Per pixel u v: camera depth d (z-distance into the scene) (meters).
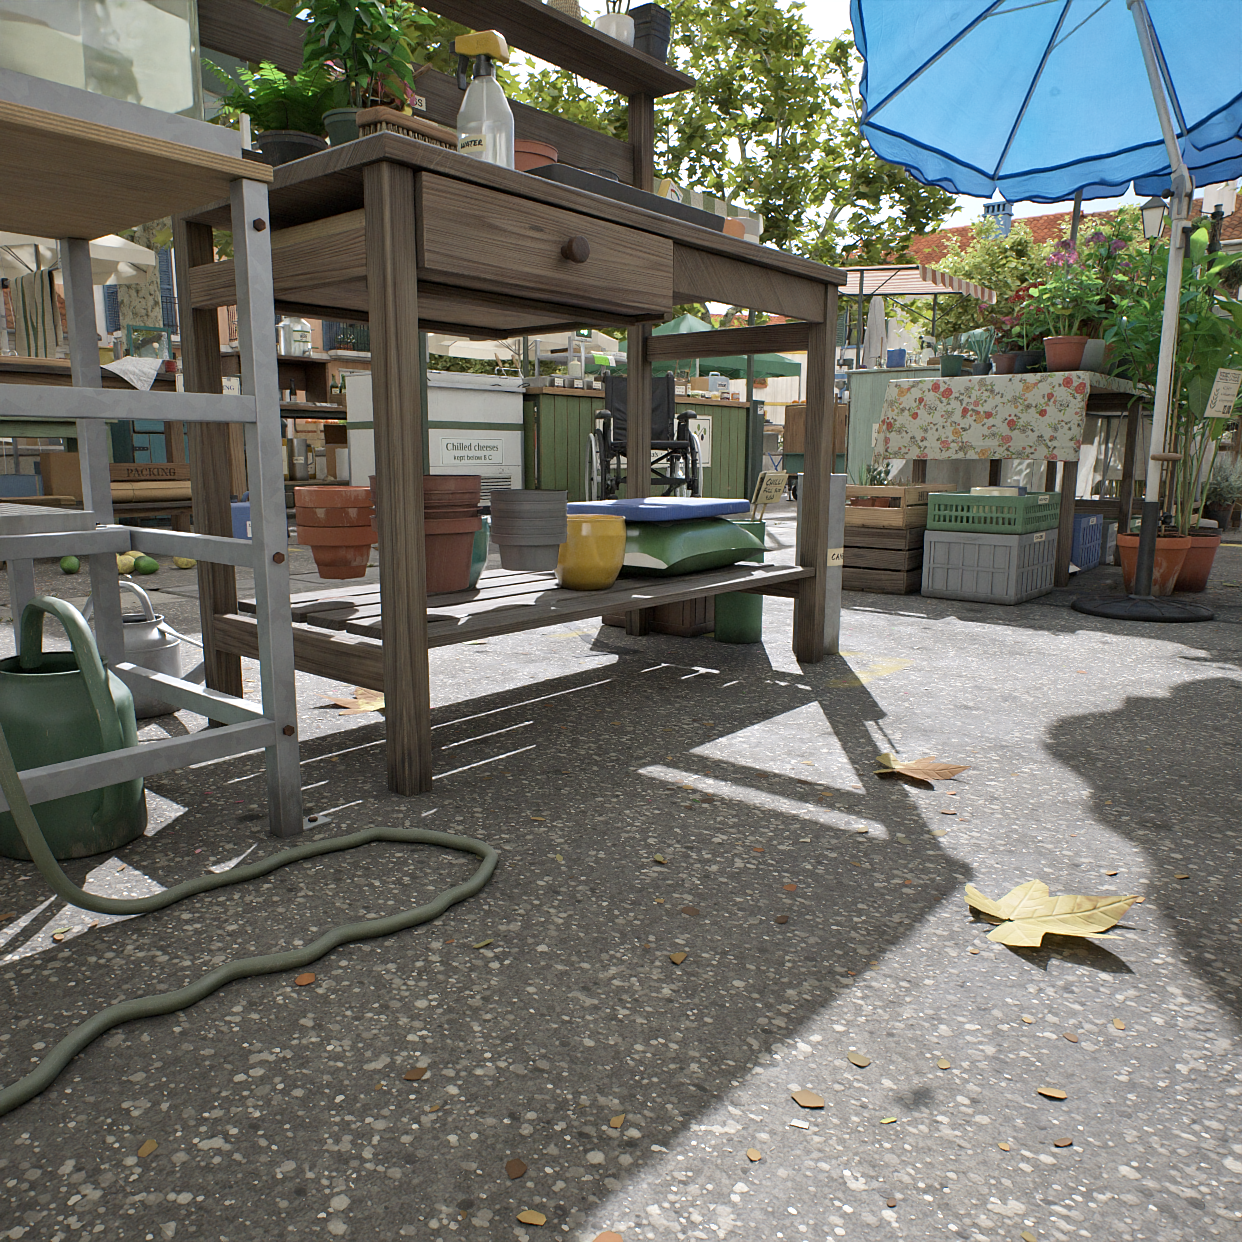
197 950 0.926
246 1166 0.647
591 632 2.565
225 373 6.774
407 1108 0.705
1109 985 0.870
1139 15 2.874
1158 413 2.810
